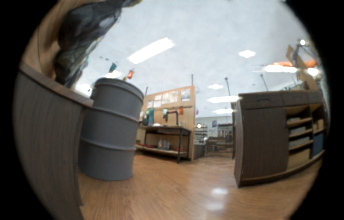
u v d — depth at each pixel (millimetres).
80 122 209
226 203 347
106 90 700
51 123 116
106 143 610
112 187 457
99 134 599
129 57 2347
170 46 1982
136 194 460
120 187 495
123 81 780
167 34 1664
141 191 517
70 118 173
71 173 137
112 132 659
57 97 135
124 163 694
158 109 3063
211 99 4322
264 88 2649
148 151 2756
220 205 342
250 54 1627
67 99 165
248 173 519
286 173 299
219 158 2461
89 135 571
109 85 709
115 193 397
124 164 692
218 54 1979
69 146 158
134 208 307
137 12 1108
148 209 324
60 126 142
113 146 637
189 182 781
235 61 2028
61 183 92
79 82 3441
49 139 103
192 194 533
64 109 156
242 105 728
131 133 819
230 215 223
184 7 1015
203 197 476
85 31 241
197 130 7079
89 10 160
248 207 228
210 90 3631
